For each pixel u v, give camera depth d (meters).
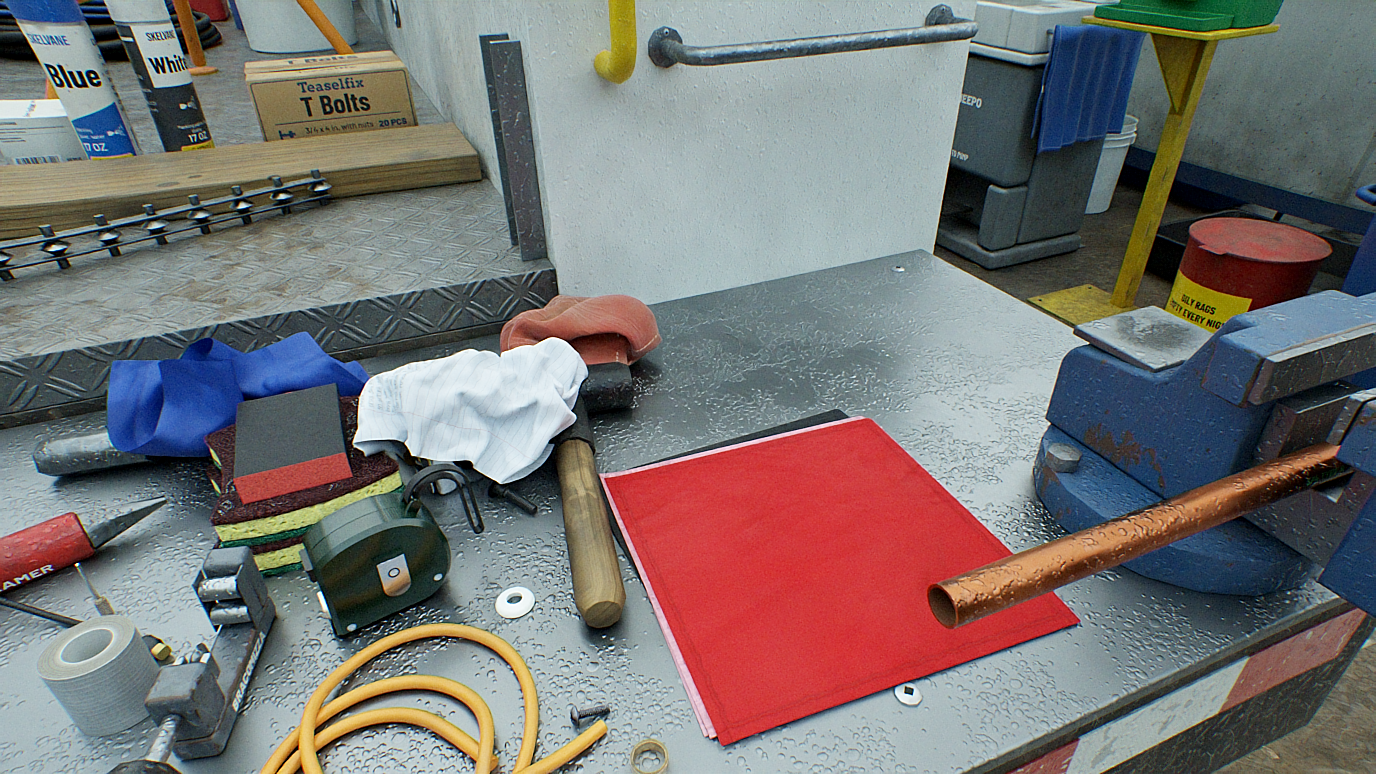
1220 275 2.026
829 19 0.805
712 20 0.757
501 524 0.572
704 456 0.631
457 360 0.577
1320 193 2.916
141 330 0.707
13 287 0.787
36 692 0.458
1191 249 2.098
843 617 0.489
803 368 0.757
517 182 0.792
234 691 0.439
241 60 1.879
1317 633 0.560
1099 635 0.482
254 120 1.370
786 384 0.732
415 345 0.802
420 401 0.554
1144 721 0.509
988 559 0.531
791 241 0.922
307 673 0.465
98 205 0.909
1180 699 0.516
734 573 0.521
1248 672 0.544
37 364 0.675
